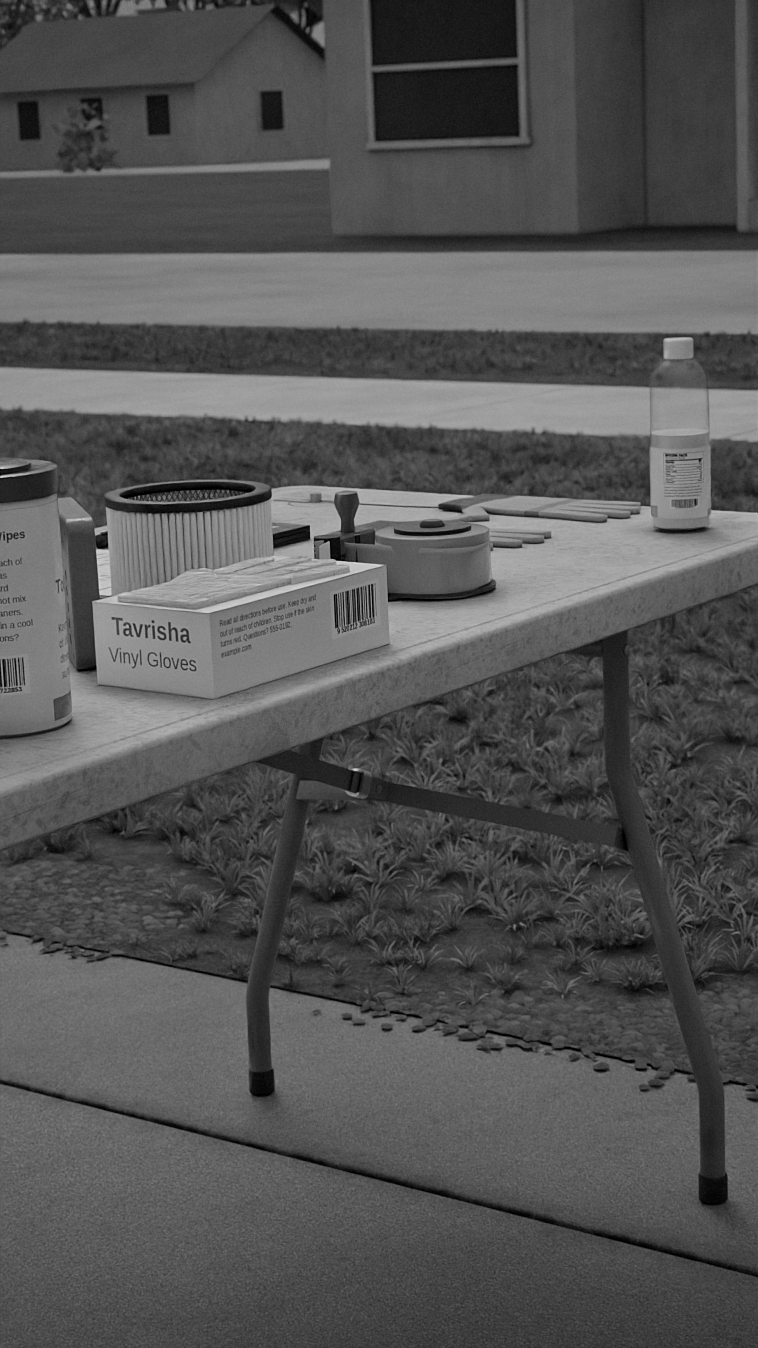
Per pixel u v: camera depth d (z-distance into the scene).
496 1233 2.805
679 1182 2.918
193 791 4.616
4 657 1.945
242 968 3.669
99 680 2.133
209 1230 2.844
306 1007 3.545
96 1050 3.414
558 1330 2.577
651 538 2.744
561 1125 3.096
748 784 4.438
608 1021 3.421
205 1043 3.423
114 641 2.114
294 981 3.625
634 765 4.735
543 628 2.362
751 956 3.633
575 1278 2.690
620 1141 3.040
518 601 2.422
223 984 3.655
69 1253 2.802
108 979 3.697
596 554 2.659
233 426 10.052
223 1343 2.580
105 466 9.193
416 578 2.439
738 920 3.755
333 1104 3.192
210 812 4.474
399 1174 2.972
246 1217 2.874
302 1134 3.102
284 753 2.686
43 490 1.940
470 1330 2.585
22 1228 2.871
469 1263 2.735
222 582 2.151
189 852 4.242
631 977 3.546
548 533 2.770
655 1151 3.007
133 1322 2.634
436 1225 2.832
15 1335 2.617
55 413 11.121
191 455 9.222
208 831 4.396
